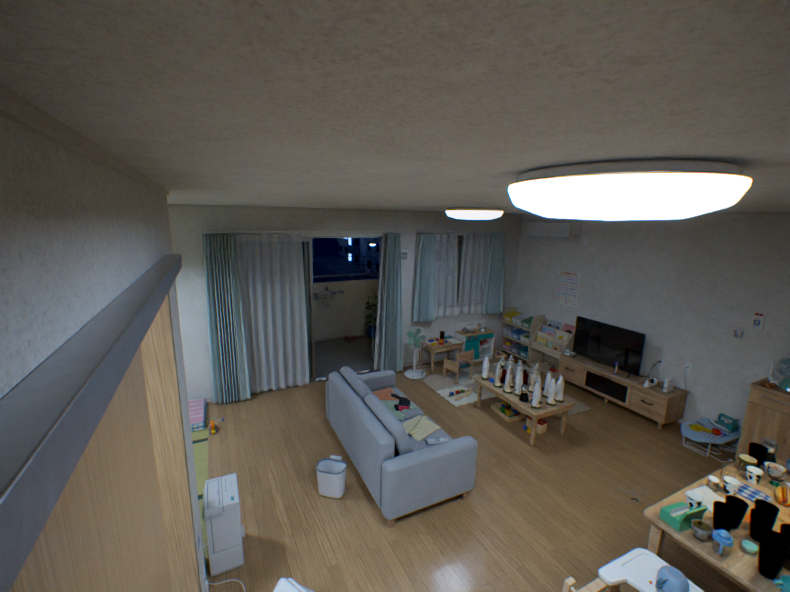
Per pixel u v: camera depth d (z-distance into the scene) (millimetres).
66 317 490
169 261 1329
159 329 1565
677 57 272
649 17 220
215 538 2318
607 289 4961
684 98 361
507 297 6444
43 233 443
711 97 357
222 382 4491
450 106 399
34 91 371
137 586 546
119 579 466
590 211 798
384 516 2695
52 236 467
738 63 281
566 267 5512
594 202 753
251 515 2852
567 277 5507
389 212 5164
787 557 1767
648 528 2791
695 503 2030
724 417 3901
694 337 4094
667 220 4250
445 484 2842
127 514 525
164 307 1558
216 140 598
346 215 4902
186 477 1730
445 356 6079
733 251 3733
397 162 800
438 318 5881
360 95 368
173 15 226
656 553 2037
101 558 410
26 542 237
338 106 405
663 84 325
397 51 270
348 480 3250
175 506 1733
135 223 995
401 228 5292
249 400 4635
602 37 244
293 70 308
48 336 434
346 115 440
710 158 689
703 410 4062
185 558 1801
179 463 1704
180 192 1970
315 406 4514
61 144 519
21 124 405
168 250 1700
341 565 2454
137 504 584
